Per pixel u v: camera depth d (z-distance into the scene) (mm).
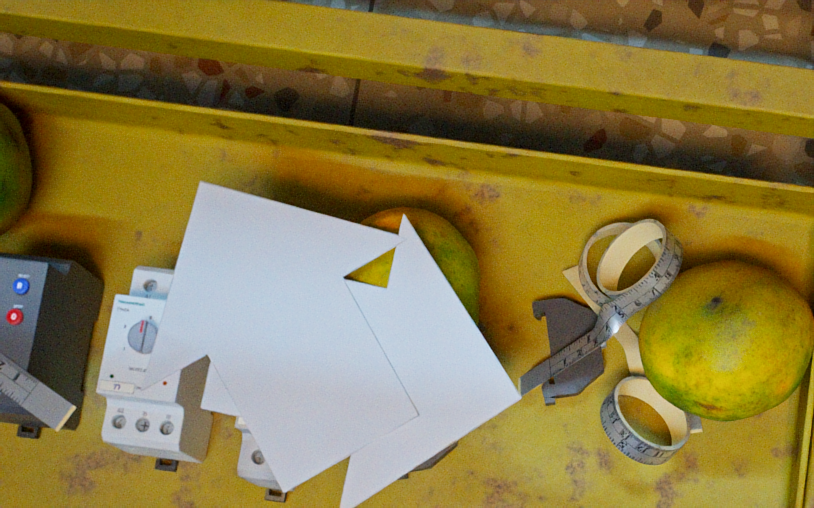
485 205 791
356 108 964
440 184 794
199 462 760
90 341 779
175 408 718
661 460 741
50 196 794
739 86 728
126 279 785
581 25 973
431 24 735
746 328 703
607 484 764
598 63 730
